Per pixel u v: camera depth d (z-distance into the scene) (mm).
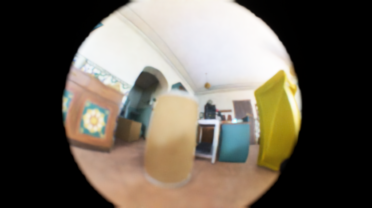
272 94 358
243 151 670
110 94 491
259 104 609
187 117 540
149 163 399
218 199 138
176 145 443
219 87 3083
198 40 1239
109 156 352
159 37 1192
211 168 633
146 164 415
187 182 380
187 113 549
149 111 2248
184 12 491
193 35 1112
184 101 567
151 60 1404
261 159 330
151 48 1334
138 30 791
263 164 257
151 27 841
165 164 378
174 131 472
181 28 940
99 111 374
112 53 543
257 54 822
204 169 623
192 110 589
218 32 847
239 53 1169
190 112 569
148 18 553
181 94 575
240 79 2148
